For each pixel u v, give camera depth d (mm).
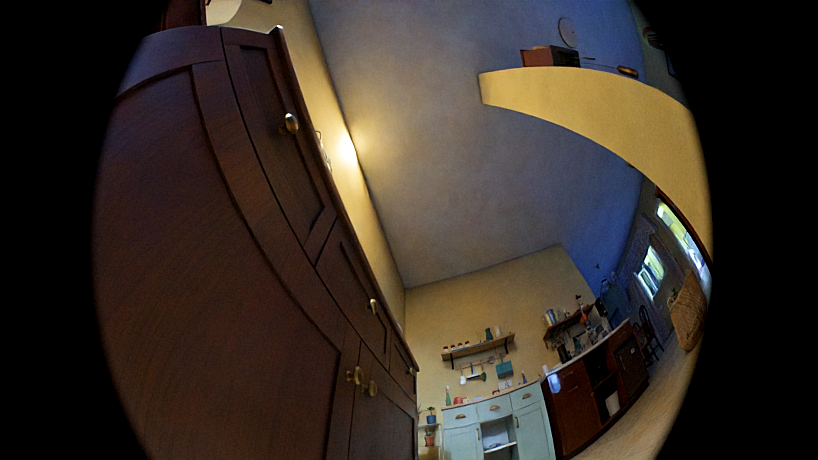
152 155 59
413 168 2265
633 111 224
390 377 575
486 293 2746
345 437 272
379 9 1281
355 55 1568
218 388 108
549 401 1177
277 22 735
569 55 572
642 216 1912
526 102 1008
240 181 190
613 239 2688
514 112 1815
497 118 1883
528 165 2144
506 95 1245
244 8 399
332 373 316
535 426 1057
